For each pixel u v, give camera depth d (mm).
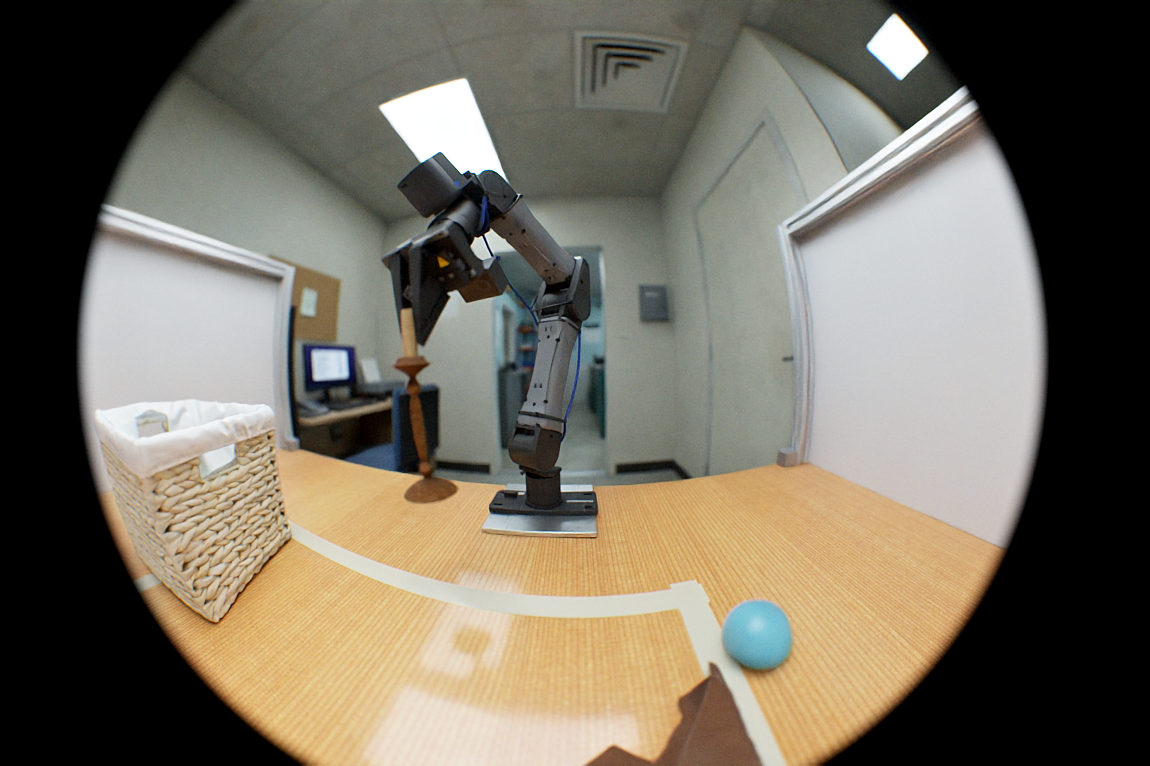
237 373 429
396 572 244
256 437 208
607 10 571
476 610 208
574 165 1926
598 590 247
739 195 1098
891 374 258
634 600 223
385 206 2168
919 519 119
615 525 393
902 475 197
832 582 141
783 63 435
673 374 2326
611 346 2354
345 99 826
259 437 214
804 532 255
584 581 265
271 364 567
